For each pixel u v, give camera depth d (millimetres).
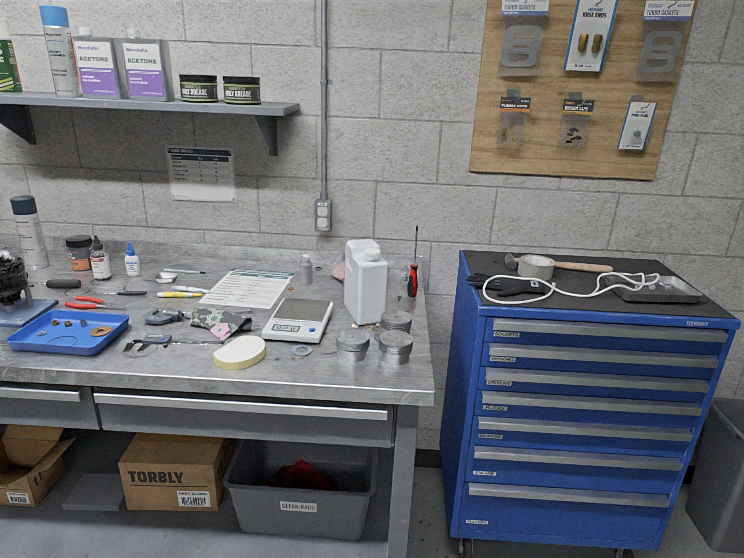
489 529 1631
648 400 1417
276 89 1593
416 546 1787
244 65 1570
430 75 1556
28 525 1575
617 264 1664
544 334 1353
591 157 1616
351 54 1544
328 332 1324
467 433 1489
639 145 1563
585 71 1521
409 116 1605
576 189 1669
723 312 1345
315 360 1195
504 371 1384
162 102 1397
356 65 1555
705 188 1648
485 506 1594
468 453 1518
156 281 1588
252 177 1704
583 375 1381
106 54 1387
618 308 1343
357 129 1628
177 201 1748
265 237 1783
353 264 1344
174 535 1562
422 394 1100
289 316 1333
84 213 1781
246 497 1499
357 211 1732
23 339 1220
